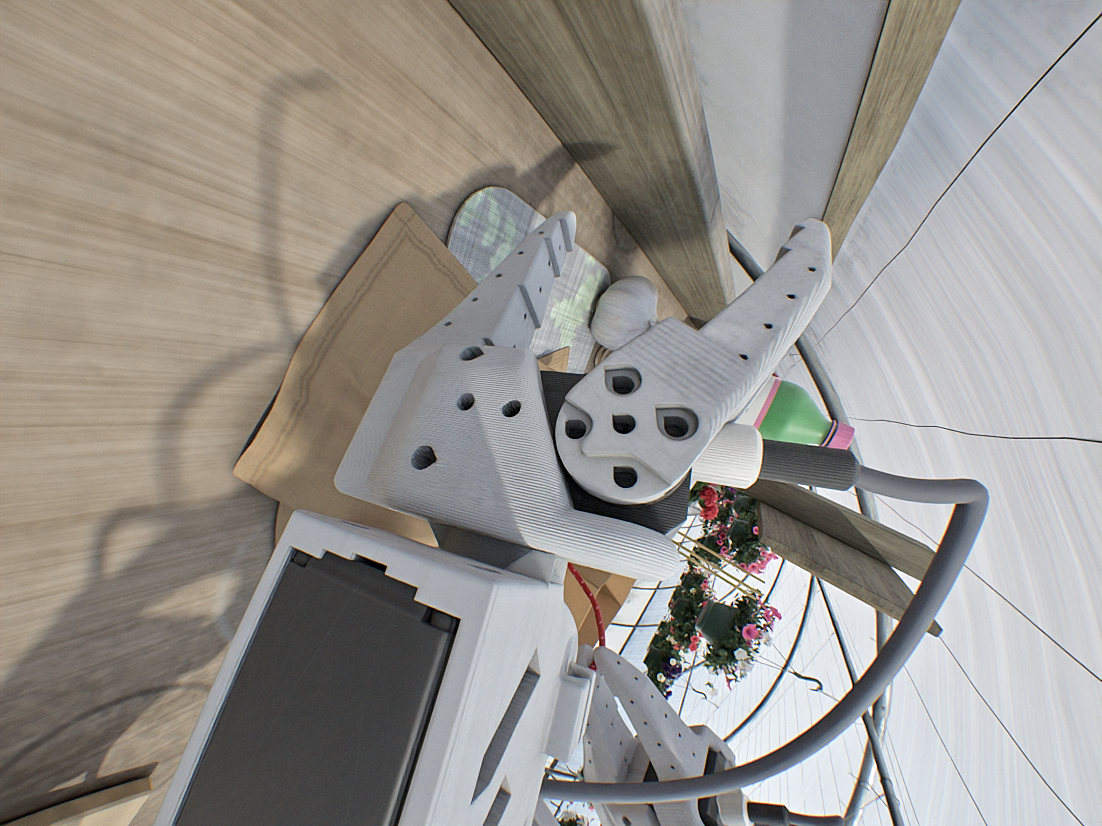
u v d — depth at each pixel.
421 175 0.128
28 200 0.061
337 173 0.107
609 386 0.052
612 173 0.187
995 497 0.520
